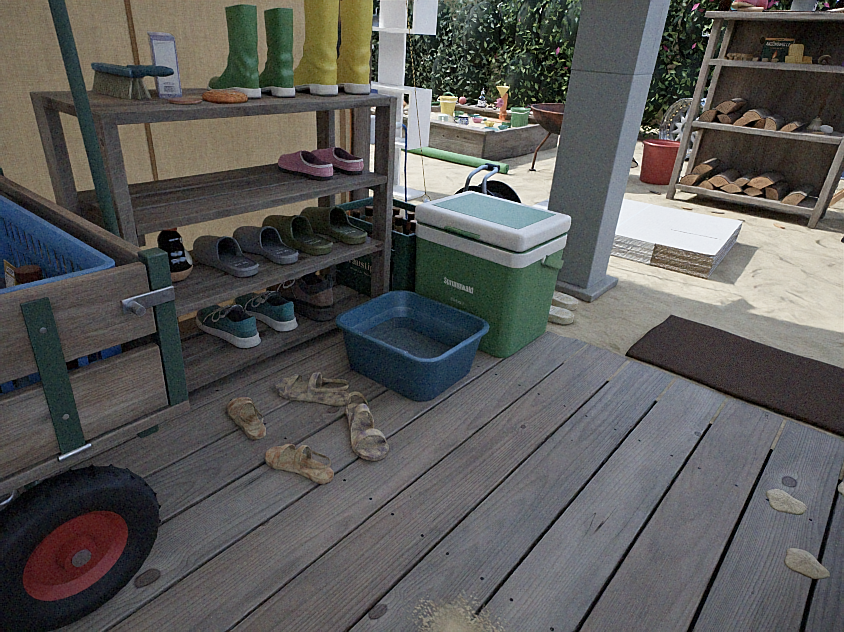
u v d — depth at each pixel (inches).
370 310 66.84
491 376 64.83
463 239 65.66
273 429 54.24
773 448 56.58
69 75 36.29
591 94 76.72
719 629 38.74
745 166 142.19
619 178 80.83
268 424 54.86
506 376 65.02
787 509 48.86
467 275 67.15
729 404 62.72
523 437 55.38
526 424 57.25
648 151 154.93
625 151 79.14
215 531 43.29
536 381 64.46
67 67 36.08
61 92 49.88
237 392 59.27
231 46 53.08
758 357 72.08
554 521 46.95
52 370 28.98
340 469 50.21
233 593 38.80
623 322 79.48
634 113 77.02
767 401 62.87
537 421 57.81
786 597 41.35
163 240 55.05
